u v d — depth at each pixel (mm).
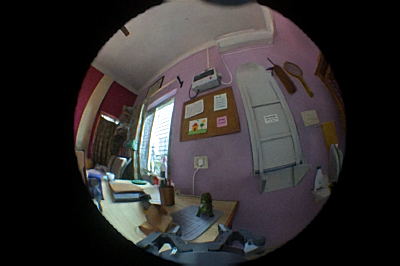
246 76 663
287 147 404
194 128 767
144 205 221
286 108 461
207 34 1061
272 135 465
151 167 932
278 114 479
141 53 1130
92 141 841
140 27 550
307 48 325
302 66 473
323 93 333
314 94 391
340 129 191
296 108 465
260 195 422
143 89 2062
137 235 68
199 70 1057
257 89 588
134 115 1270
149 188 543
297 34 300
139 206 235
